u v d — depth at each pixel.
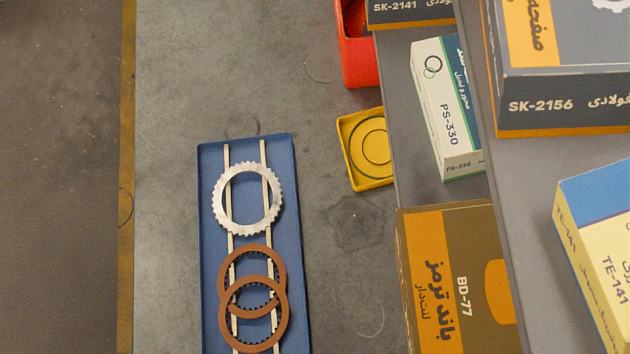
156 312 1.814
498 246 1.324
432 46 1.508
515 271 0.962
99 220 2.961
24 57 3.262
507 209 0.998
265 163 1.975
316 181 1.971
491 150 1.034
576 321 0.938
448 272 1.301
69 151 3.081
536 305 0.945
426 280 1.294
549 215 0.996
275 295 1.826
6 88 3.195
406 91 1.515
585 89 1.009
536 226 0.989
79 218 2.962
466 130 1.431
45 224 2.947
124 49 3.294
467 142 1.420
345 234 1.912
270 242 1.884
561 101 1.016
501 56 1.004
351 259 1.885
